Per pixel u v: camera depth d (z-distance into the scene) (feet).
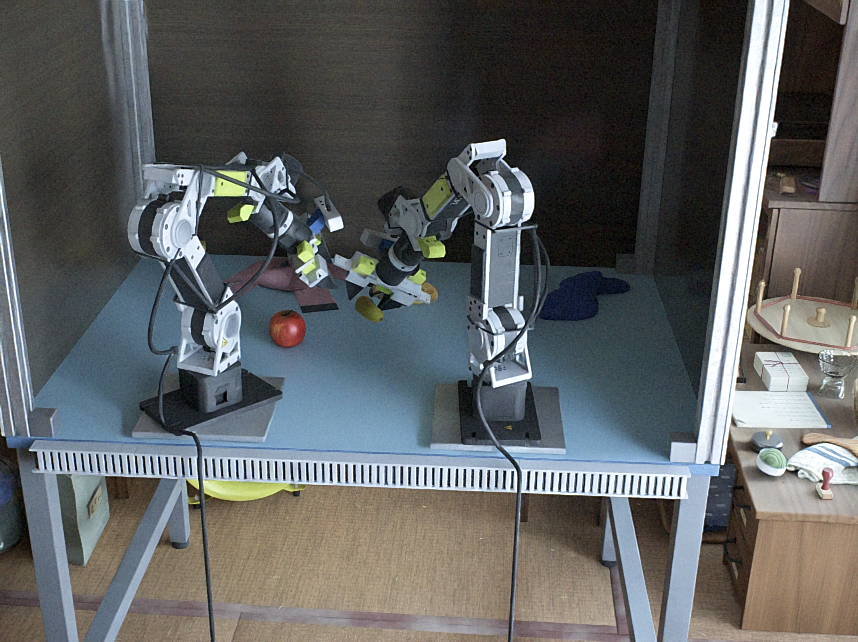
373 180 8.356
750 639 8.640
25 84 6.221
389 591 9.100
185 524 9.482
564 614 8.876
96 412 6.384
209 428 6.169
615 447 6.137
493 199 5.789
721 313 5.641
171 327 7.436
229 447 6.084
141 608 8.841
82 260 7.250
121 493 10.212
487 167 6.124
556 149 8.198
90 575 9.213
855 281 10.726
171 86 8.139
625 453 6.081
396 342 7.289
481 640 8.585
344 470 5.997
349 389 6.692
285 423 6.311
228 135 8.267
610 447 6.136
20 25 6.119
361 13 7.870
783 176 11.602
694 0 7.141
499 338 6.061
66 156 6.894
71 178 6.995
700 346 6.601
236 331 6.269
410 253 6.754
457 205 6.332
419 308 7.789
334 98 8.121
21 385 5.992
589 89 8.012
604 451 6.096
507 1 7.792
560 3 7.781
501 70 7.986
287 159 6.612
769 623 8.686
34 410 6.146
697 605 9.003
